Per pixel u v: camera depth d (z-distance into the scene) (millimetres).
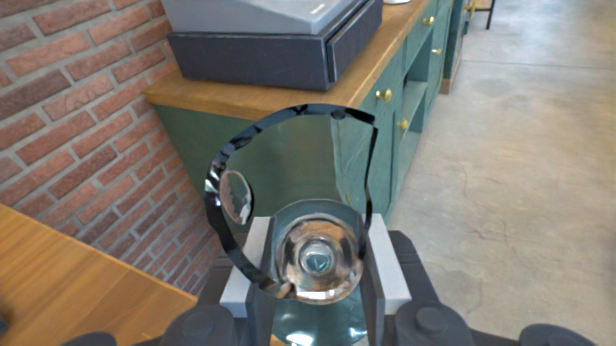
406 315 57
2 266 397
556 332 52
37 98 582
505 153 1746
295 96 630
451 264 1301
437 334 53
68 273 376
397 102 1059
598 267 1214
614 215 1372
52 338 318
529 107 2032
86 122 666
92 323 324
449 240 1385
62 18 592
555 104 2020
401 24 855
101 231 743
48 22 574
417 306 59
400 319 56
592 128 1806
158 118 819
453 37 2029
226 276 77
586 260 1241
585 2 3243
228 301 64
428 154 1821
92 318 328
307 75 612
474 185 1602
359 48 699
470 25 3180
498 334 1088
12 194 579
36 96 580
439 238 1399
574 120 1879
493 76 2379
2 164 558
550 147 1735
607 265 1216
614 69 2235
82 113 656
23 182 590
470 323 1125
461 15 2023
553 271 1225
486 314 1140
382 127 946
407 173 1728
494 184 1590
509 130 1887
